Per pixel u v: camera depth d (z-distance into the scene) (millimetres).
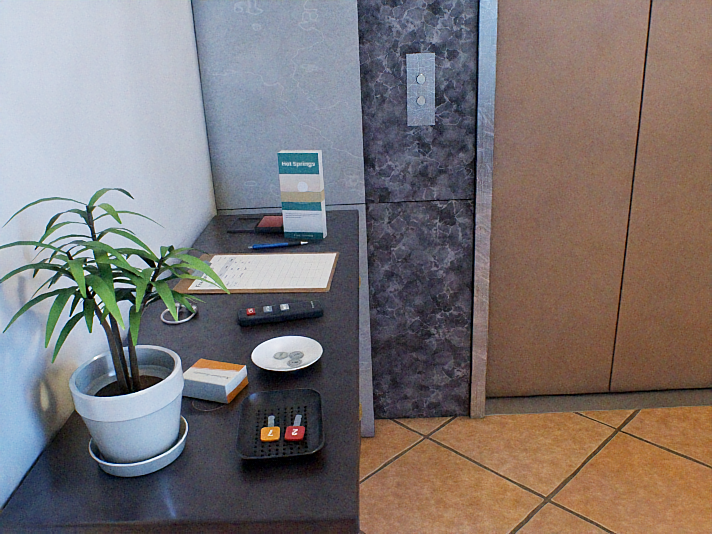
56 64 906
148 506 717
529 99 1942
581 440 2079
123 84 1164
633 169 2032
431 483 1920
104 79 1077
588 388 2311
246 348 1060
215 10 1663
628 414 2200
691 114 1958
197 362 959
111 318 754
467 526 1750
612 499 1819
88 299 693
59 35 917
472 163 1912
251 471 768
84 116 994
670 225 2088
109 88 1098
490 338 2236
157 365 832
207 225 1721
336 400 904
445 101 1847
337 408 886
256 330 1121
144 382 809
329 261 1413
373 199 1952
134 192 1203
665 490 1842
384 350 2139
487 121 1853
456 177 1928
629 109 1953
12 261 775
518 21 1861
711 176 2029
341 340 1073
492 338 2236
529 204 2062
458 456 2033
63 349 897
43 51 869
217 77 1725
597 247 2115
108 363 817
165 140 1404
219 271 1384
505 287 2166
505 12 1852
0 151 757
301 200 1545
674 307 2195
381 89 1834
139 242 722
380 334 2118
